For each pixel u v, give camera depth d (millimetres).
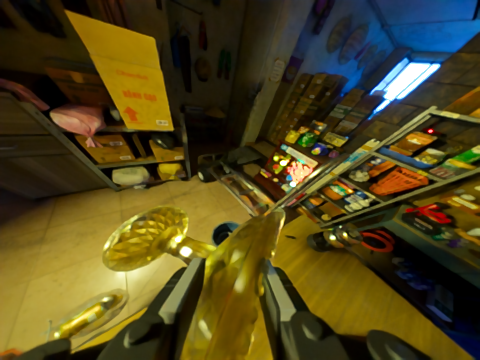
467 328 871
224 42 1741
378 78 3011
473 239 812
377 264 1090
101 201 1256
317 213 1457
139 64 678
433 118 831
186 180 1724
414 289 987
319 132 1419
